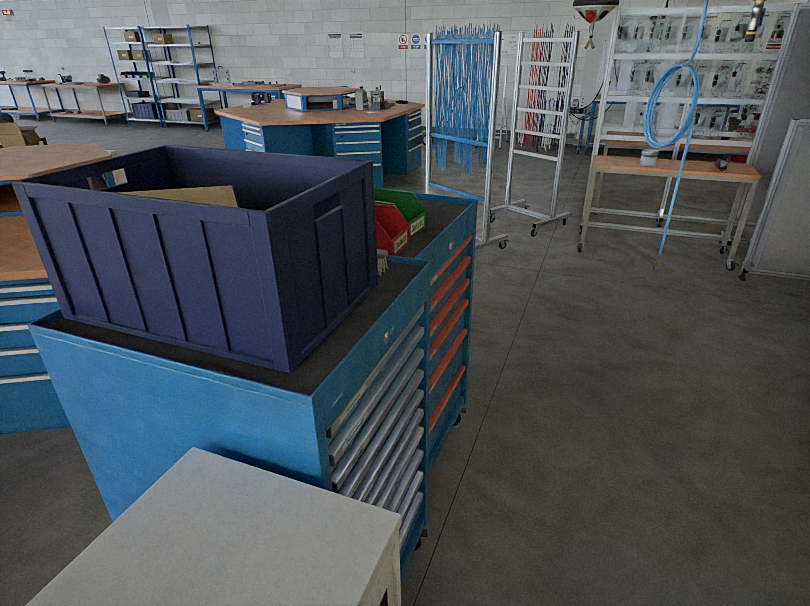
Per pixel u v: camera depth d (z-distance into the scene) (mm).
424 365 1500
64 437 2452
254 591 738
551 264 4231
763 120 4013
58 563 1860
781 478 2173
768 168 4059
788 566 1815
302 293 936
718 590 1740
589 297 3691
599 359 2985
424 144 8923
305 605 719
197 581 752
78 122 12005
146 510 867
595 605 1699
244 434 971
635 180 6626
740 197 4120
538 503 2072
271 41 9966
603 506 2055
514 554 1870
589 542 1910
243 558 785
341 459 1071
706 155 7927
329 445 1004
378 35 9159
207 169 1276
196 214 835
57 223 993
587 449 2339
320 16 9391
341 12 9218
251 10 9832
